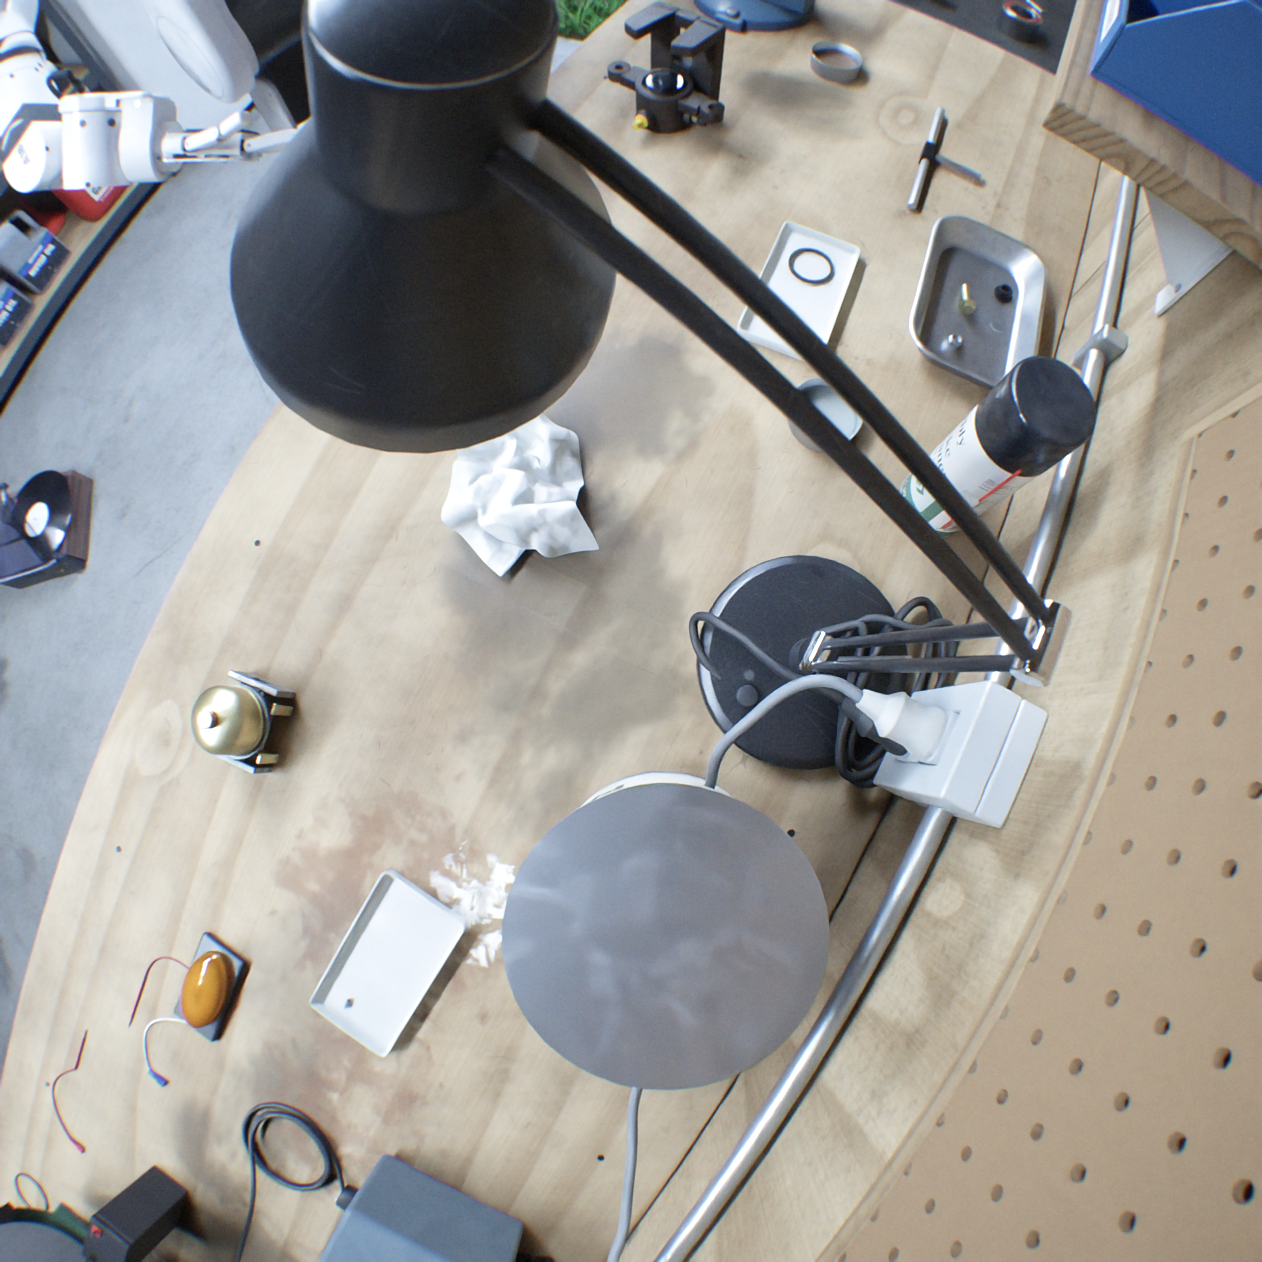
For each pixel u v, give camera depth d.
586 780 0.502
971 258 0.576
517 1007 0.473
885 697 0.367
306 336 0.160
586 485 0.538
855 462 0.175
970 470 0.413
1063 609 0.234
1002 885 0.295
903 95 0.619
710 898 0.323
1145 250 0.418
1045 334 0.564
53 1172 0.427
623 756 0.505
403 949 0.478
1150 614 0.240
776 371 0.159
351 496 0.539
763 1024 0.312
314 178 0.126
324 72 0.090
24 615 1.447
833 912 0.490
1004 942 0.267
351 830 0.495
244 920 0.482
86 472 1.511
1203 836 0.161
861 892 0.461
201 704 0.444
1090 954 0.184
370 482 0.541
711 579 0.525
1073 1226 0.119
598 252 0.136
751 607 0.502
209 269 1.611
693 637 0.496
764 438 0.544
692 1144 0.454
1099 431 0.409
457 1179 0.446
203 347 1.564
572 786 0.501
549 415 0.548
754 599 0.503
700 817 0.330
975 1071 0.203
